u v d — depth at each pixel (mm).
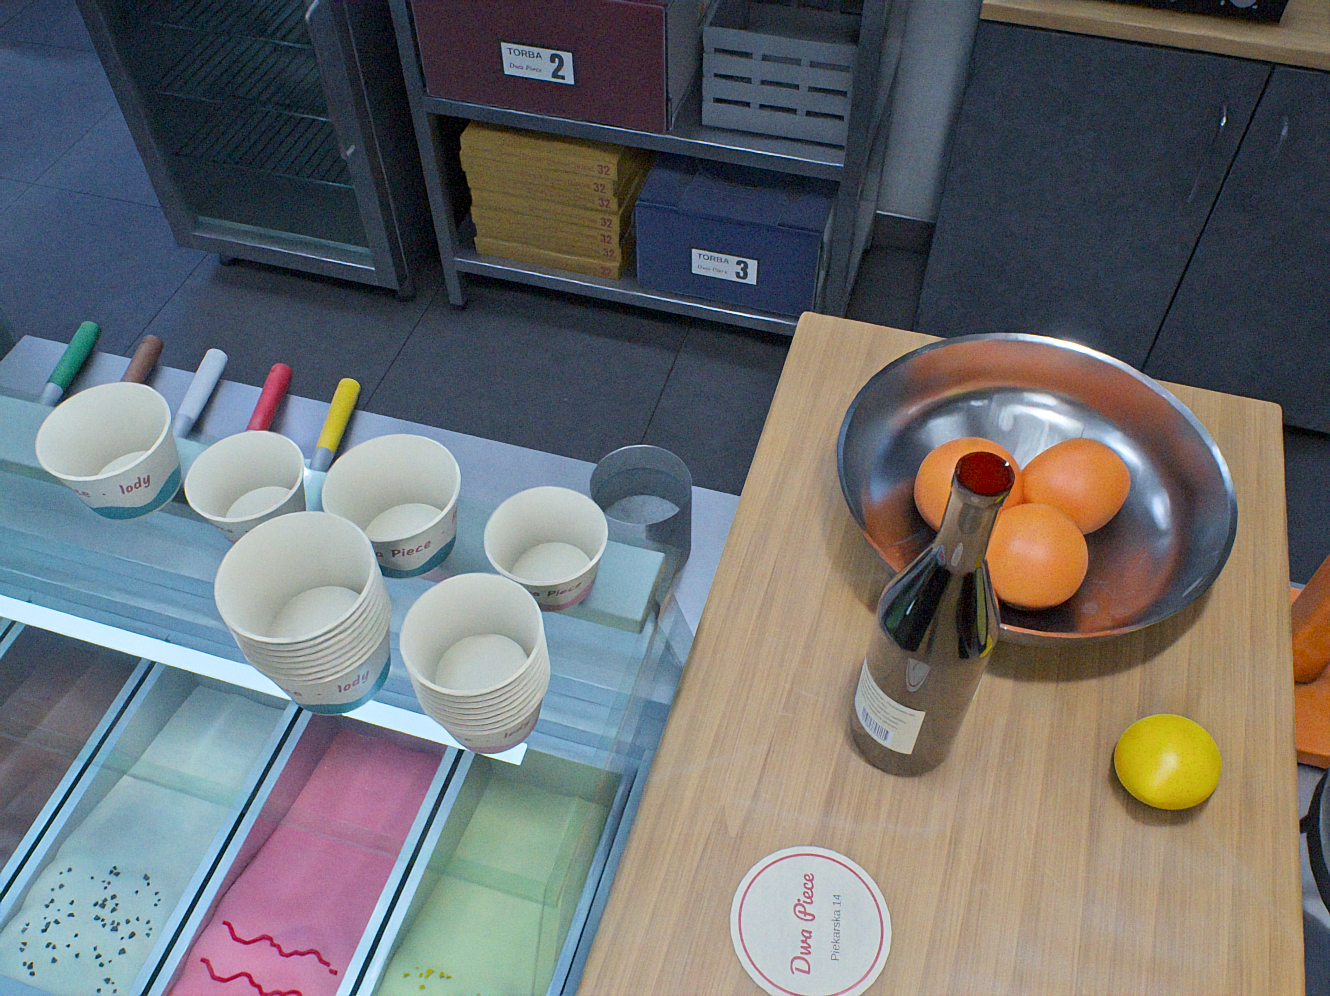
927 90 2437
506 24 2032
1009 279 2225
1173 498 827
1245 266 2052
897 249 2766
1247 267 2052
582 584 697
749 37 1972
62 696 1203
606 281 2470
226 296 2695
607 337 2592
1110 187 2014
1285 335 2136
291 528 642
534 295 2683
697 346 2571
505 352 2566
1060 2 1828
